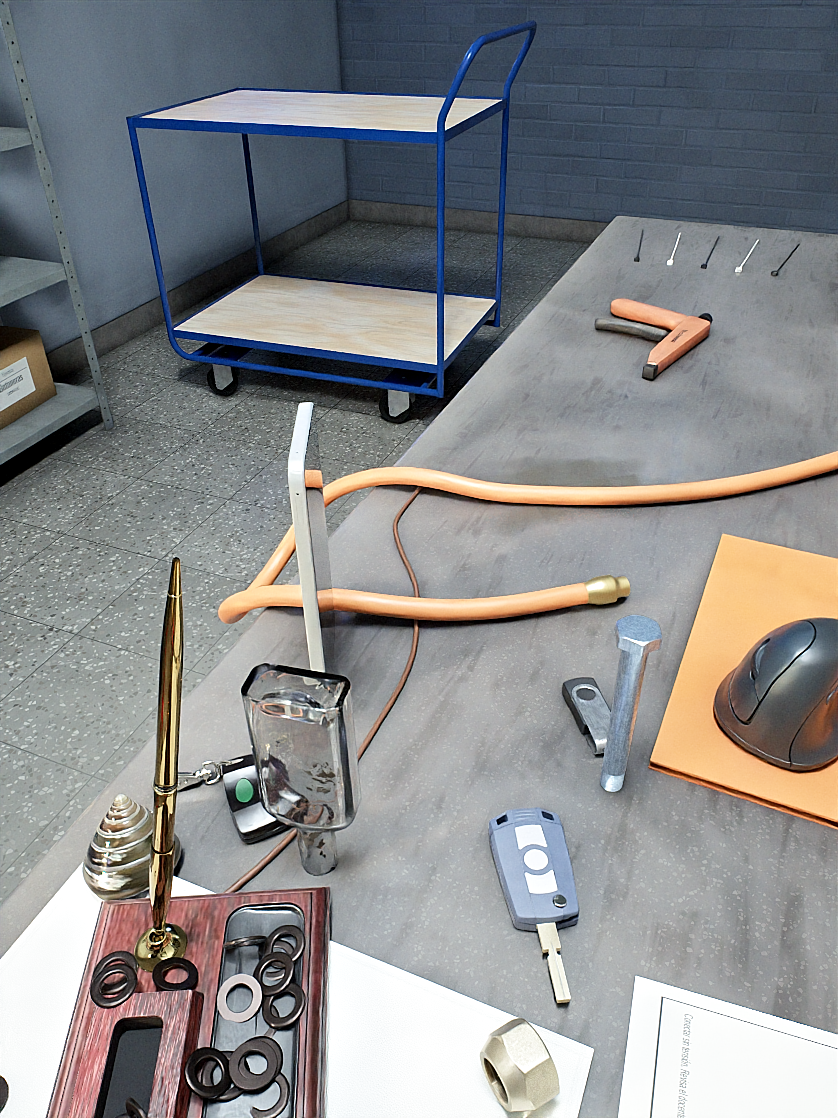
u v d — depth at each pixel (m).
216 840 0.426
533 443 0.755
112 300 3.129
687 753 0.458
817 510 0.660
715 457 0.730
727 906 0.392
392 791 0.449
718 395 0.828
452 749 0.471
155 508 2.276
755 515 0.656
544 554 0.619
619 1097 0.329
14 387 2.418
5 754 1.589
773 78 3.540
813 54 3.444
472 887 0.402
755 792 0.436
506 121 2.545
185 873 0.411
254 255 3.877
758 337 0.945
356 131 2.136
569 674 0.518
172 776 0.300
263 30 3.592
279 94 2.688
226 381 2.784
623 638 0.382
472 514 0.664
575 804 0.440
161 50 3.079
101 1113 0.306
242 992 0.345
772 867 0.408
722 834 0.424
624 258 1.185
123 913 0.372
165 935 0.354
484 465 0.725
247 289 3.001
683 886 0.401
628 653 0.390
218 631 1.864
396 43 4.046
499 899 0.397
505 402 0.823
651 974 0.367
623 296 1.060
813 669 0.421
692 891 0.399
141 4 2.945
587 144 3.958
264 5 3.561
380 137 2.124
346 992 0.359
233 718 0.493
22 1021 0.351
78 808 1.487
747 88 3.595
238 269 3.788
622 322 0.950
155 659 1.794
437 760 0.465
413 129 2.148
